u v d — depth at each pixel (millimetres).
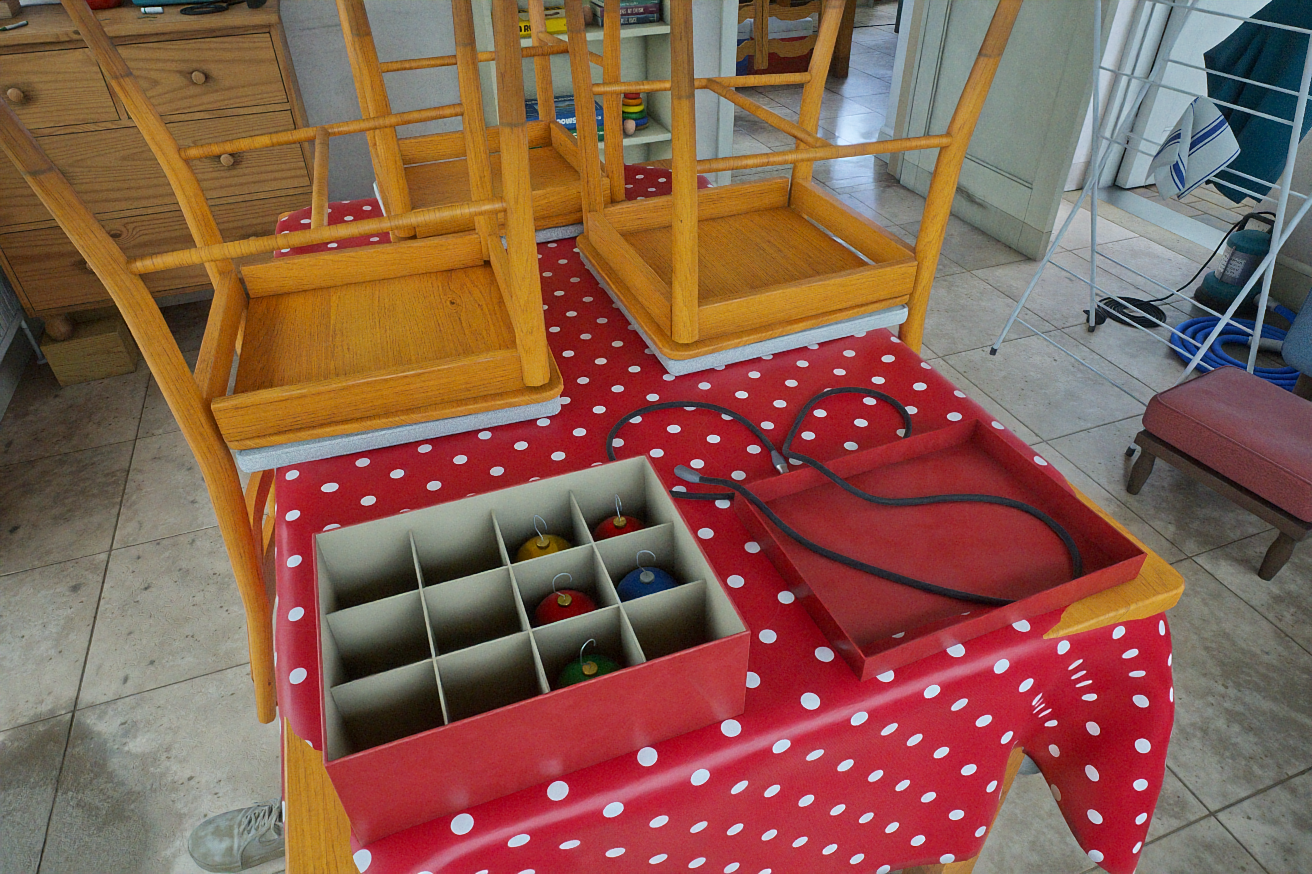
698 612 680
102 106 2078
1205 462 1763
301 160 2311
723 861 726
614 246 1174
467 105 1096
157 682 1587
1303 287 2641
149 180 2207
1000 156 3053
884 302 1119
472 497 715
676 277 974
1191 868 1280
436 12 2631
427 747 537
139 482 2072
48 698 1562
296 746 640
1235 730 1470
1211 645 1620
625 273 1156
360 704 601
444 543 733
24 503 2014
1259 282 2702
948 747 753
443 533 726
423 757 541
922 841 831
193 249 773
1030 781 1399
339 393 893
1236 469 1707
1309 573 1768
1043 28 2743
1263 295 1912
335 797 606
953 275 2928
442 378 920
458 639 702
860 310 1107
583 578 714
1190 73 3319
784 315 1072
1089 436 2165
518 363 939
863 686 670
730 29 2976
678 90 839
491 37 2464
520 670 642
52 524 1952
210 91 2142
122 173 2176
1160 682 815
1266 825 1333
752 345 1066
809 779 700
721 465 909
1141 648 777
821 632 720
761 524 787
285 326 1089
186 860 1313
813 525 825
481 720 541
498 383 946
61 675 1603
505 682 644
